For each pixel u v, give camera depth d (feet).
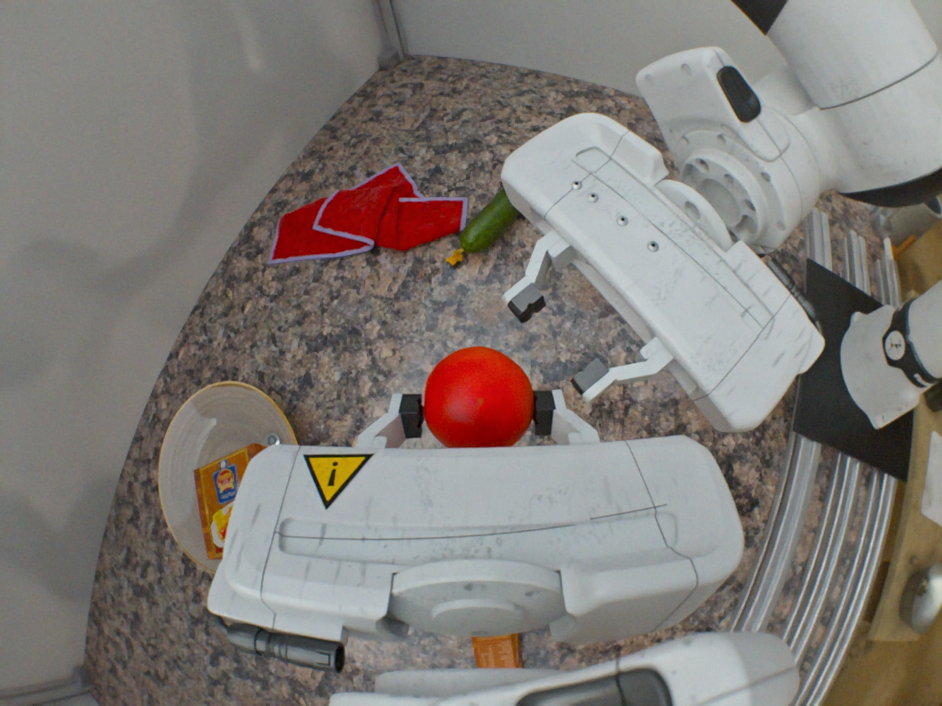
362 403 1.718
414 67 2.558
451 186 2.075
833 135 0.446
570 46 2.115
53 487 1.204
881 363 1.137
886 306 1.191
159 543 1.551
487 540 0.415
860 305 1.474
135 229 1.433
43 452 1.138
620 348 1.694
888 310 1.164
